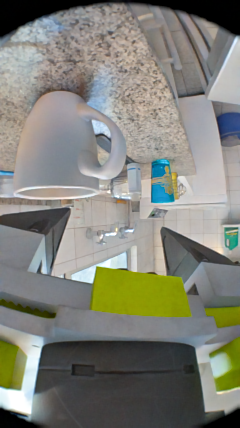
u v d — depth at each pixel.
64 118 0.132
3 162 0.320
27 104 0.153
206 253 0.101
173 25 0.517
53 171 0.127
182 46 0.674
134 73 0.124
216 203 1.152
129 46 0.091
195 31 0.175
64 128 0.131
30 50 0.080
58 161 0.128
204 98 1.110
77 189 0.203
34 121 0.130
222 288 0.070
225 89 0.182
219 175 1.119
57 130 0.129
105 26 0.070
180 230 1.926
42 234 0.071
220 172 1.114
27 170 0.127
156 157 0.368
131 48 0.093
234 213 1.655
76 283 0.056
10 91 0.123
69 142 0.133
